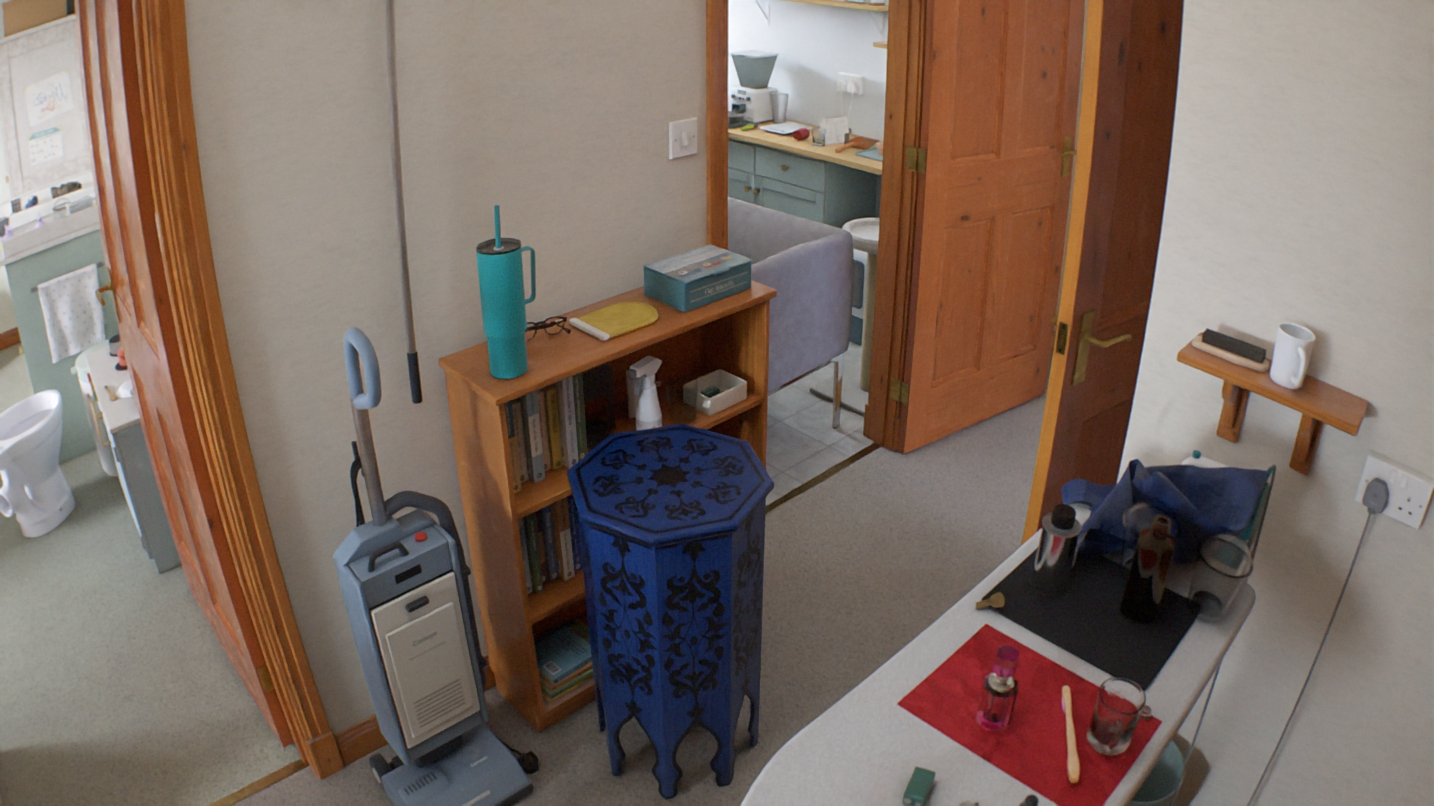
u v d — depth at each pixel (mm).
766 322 2330
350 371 1644
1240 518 1269
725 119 2352
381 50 1671
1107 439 2074
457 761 2058
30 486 2818
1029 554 1412
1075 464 2022
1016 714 1119
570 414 2069
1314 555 1478
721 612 1891
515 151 1973
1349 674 1458
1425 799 1341
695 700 1974
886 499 3183
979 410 3600
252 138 1543
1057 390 1859
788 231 3381
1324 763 1532
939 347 3341
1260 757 1655
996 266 3350
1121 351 1949
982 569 2838
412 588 1820
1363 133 1206
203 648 2432
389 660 1778
